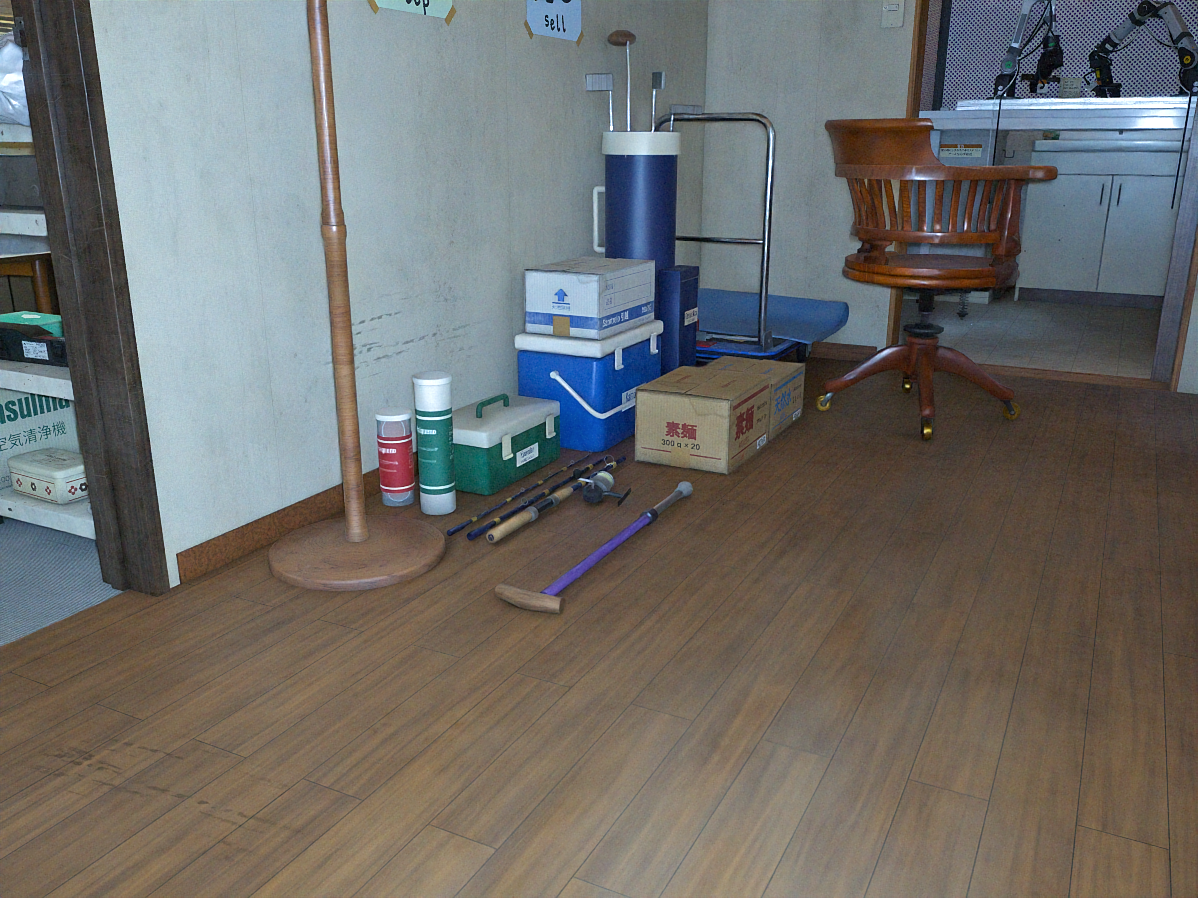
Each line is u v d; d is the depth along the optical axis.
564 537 2.136
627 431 2.834
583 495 2.335
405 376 2.437
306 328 2.117
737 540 2.122
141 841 1.210
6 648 1.668
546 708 1.495
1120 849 1.199
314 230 2.098
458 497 2.374
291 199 2.029
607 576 1.946
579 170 3.054
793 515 2.263
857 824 1.242
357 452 1.972
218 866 1.169
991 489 2.433
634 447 2.761
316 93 1.772
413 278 2.412
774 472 2.555
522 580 1.928
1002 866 1.171
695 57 3.704
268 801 1.284
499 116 2.638
